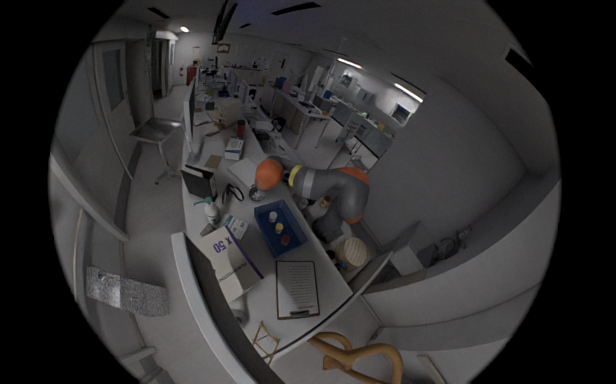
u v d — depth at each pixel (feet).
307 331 1.615
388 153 6.148
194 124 3.930
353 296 2.251
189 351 1.644
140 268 2.630
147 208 4.193
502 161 1.902
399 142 5.579
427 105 4.070
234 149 3.485
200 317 0.375
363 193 1.802
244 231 2.456
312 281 2.262
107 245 1.609
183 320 2.403
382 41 3.571
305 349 3.140
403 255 4.169
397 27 1.996
